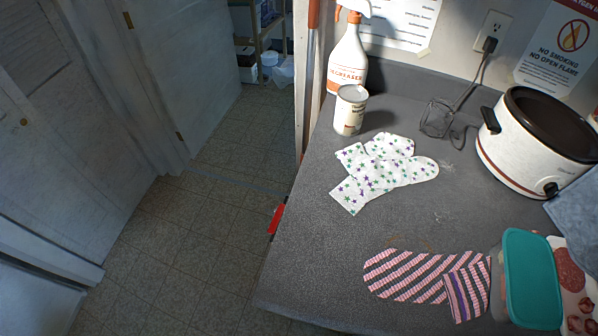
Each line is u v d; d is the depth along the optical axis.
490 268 0.348
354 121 0.509
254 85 2.265
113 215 1.213
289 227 0.410
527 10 0.366
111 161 1.153
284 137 1.818
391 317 0.314
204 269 1.200
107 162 1.125
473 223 0.407
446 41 0.505
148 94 1.125
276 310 0.325
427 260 0.363
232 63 1.875
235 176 1.592
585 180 0.316
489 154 0.461
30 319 0.632
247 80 2.247
